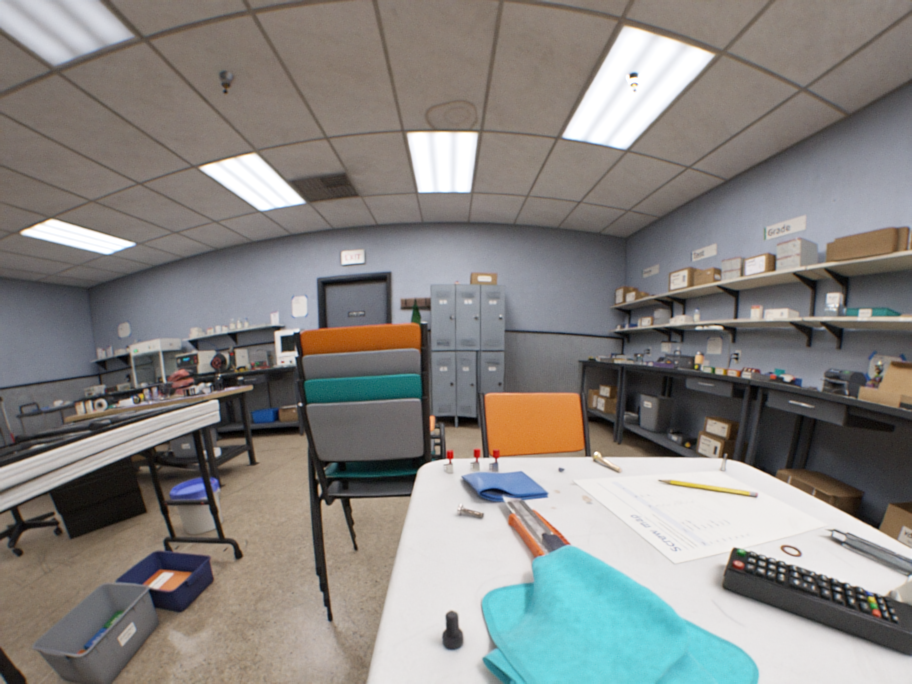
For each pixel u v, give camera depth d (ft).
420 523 1.161
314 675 3.183
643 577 0.864
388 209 11.370
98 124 3.463
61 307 10.292
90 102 2.955
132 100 3.291
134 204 6.607
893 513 3.384
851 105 3.144
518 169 8.517
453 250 13.628
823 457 5.963
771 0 2.054
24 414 6.315
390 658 0.622
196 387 7.772
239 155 6.059
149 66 2.800
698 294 9.409
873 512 4.736
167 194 6.758
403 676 0.583
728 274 7.404
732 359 8.706
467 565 0.933
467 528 1.132
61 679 2.322
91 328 12.353
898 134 2.765
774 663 0.543
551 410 3.692
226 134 5.129
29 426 9.482
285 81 4.053
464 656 0.635
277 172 7.356
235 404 15.081
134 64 2.663
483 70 4.391
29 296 8.562
